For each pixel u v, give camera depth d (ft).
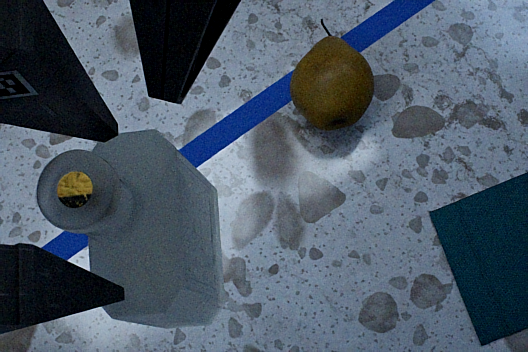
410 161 2.319
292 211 2.279
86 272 1.027
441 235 2.246
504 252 2.229
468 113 2.361
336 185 2.300
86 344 2.174
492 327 2.168
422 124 2.352
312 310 2.196
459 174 2.305
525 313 2.178
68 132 1.192
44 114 1.121
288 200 2.288
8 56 0.950
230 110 2.371
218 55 2.424
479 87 2.385
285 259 2.239
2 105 1.079
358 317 2.189
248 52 2.426
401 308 2.194
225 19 1.178
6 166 2.328
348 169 2.313
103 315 2.197
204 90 2.391
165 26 1.090
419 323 2.181
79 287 0.998
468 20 2.452
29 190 2.306
